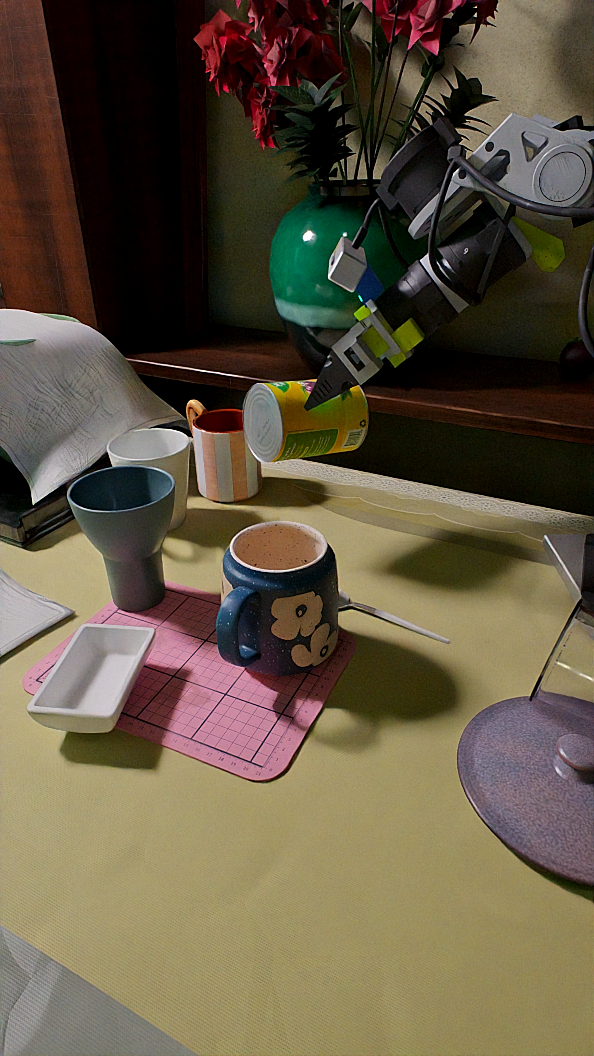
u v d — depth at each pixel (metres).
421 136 0.547
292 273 0.876
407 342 0.556
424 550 0.715
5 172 1.013
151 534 0.574
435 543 0.727
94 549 0.727
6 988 0.353
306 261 0.856
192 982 0.353
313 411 0.621
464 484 1.197
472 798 0.432
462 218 1.004
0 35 0.915
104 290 1.056
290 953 0.364
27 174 0.996
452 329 1.083
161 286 1.175
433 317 0.588
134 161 1.056
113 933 0.375
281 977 0.354
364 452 1.263
